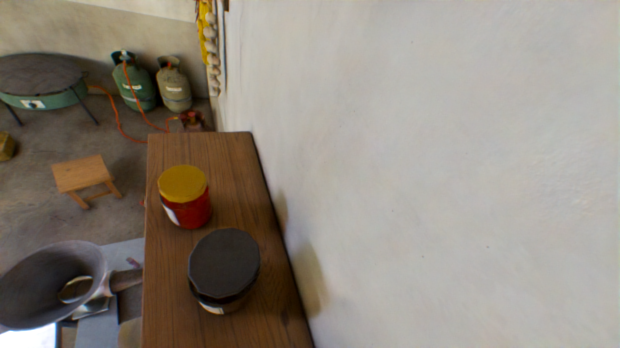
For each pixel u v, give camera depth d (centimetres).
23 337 74.9
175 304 34.3
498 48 9.7
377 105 16.7
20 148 183.9
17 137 188.4
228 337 33.9
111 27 201.7
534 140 9.0
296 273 41.3
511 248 10.2
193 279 23.8
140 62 231.7
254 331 35.3
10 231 150.5
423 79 13.1
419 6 12.7
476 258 11.7
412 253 15.5
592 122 7.6
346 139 21.0
